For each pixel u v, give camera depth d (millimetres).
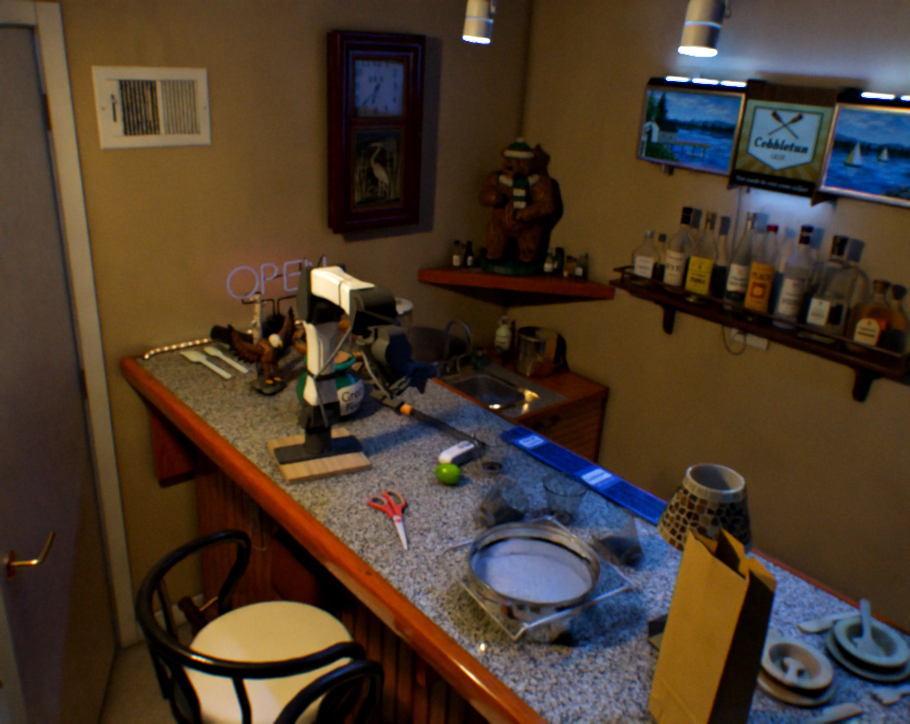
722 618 1032
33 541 1811
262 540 2306
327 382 1745
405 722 1856
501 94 2973
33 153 1905
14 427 1707
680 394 2782
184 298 2417
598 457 3150
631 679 1259
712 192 2524
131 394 2407
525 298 3280
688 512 1208
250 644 1622
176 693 1529
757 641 1042
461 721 1663
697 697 1085
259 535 2309
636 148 2591
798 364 2422
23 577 1734
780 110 2211
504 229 2987
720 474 1266
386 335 1416
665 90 2468
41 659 1842
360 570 1473
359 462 1819
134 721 2398
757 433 2580
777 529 2597
